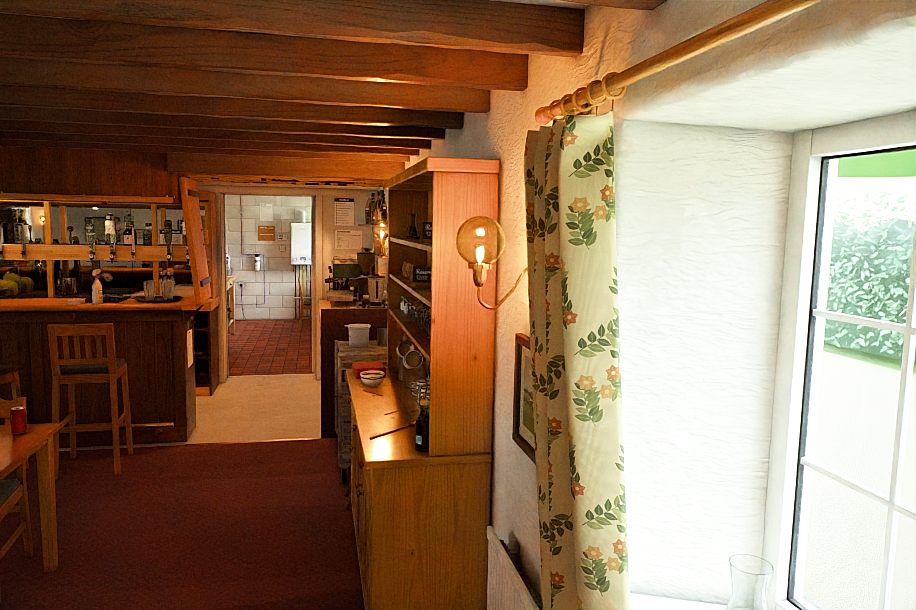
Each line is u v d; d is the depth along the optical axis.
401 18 1.542
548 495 1.550
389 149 4.206
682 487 1.522
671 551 1.543
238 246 11.450
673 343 1.495
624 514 1.337
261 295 11.629
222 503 4.095
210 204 6.581
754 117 1.308
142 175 4.676
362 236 7.244
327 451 5.056
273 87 2.350
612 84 1.257
